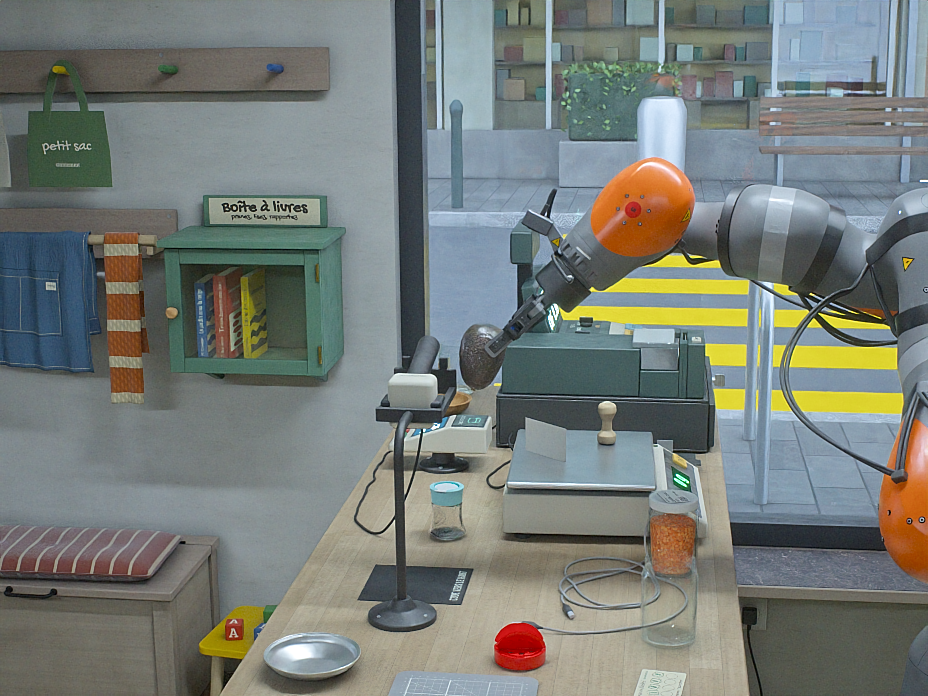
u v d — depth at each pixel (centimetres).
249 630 349.6
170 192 351.8
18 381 368.5
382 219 345.9
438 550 227.0
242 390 360.5
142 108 348.1
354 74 339.2
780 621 354.3
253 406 361.1
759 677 358.3
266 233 336.6
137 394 348.9
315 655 189.7
